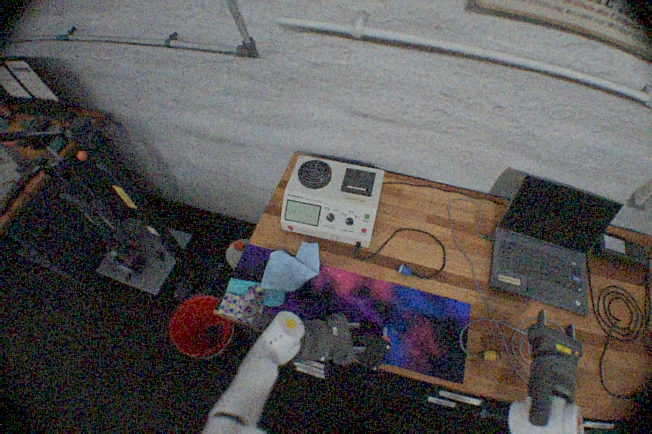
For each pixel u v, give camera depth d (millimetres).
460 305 940
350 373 1259
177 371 1586
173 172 1890
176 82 1221
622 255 969
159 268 1595
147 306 1782
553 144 938
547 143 943
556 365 566
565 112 815
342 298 955
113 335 1680
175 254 1522
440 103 958
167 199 2223
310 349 661
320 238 1074
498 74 778
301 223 1033
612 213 900
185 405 1494
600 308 921
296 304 945
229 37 914
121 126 1658
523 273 978
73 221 1477
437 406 1494
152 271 1585
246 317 915
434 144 1137
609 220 916
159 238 1404
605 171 967
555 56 659
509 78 776
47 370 1547
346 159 1358
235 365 1610
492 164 1127
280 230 1093
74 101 1590
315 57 924
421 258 1031
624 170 926
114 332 1690
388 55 858
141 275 1572
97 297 1805
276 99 1177
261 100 1208
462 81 848
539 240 1040
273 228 1098
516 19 614
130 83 1300
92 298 1800
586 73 630
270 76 1057
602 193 1059
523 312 924
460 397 883
